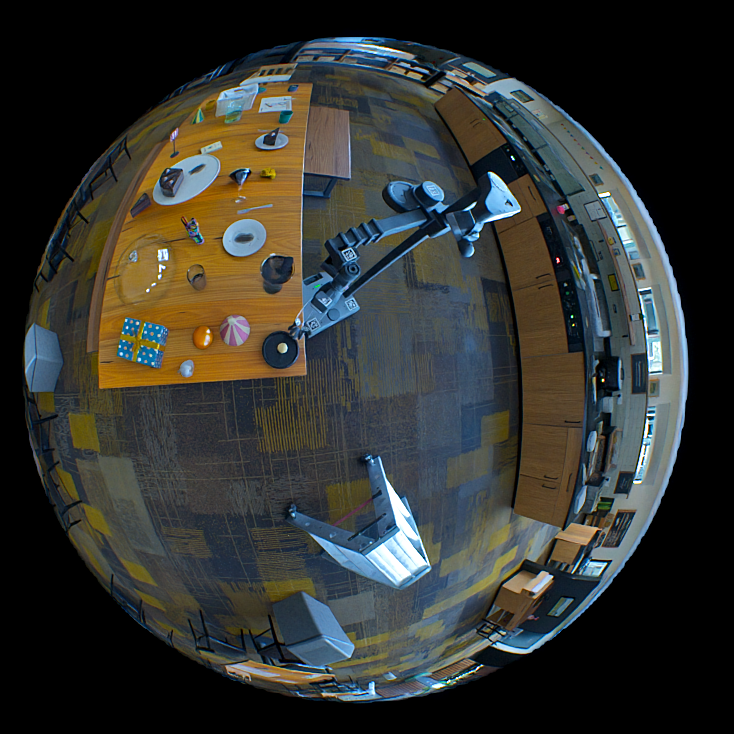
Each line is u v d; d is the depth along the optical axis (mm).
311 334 1636
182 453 1465
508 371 2393
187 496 1445
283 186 1011
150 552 1227
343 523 1800
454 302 2192
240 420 1616
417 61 1642
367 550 1037
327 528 1325
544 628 1065
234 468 1581
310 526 1413
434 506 2060
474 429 2214
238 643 1285
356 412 1868
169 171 655
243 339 935
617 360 1464
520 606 1819
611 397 1601
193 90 1038
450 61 1158
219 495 1528
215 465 1539
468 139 2185
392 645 1891
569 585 1428
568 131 1652
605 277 1682
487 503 2279
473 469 2207
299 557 1672
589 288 1625
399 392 1980
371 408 1905
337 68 2011
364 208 1960
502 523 2381
